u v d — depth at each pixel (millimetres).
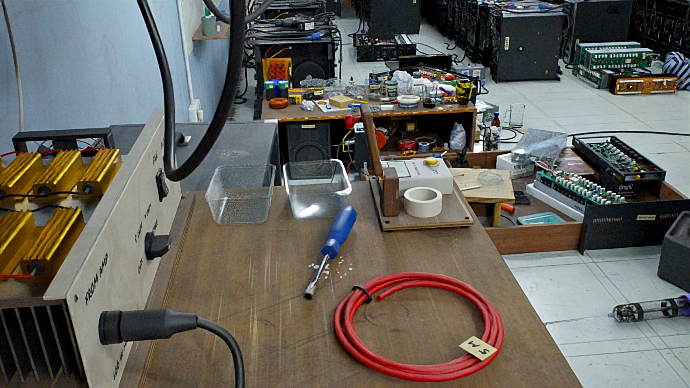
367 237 859
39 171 798
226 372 619
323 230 880
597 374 1800
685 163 3175
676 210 2384
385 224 863
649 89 4260
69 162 777
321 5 5056
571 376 603
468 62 5198
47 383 588
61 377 595
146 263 713
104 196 629
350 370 618
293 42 3767
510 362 623
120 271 610
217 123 240
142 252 698
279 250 833
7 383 584
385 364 608
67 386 584
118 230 611
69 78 1425
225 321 694
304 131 2997
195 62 3343
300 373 615
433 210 878
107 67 1727
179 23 2921
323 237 862
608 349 1898
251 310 712
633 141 3471
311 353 642
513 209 2633
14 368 596
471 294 714
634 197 2738
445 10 6046
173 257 792
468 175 2518
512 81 4639
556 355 631
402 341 656
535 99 4221
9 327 562
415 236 859
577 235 2398
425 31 6433
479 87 4515
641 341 1928
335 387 597
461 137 3050
